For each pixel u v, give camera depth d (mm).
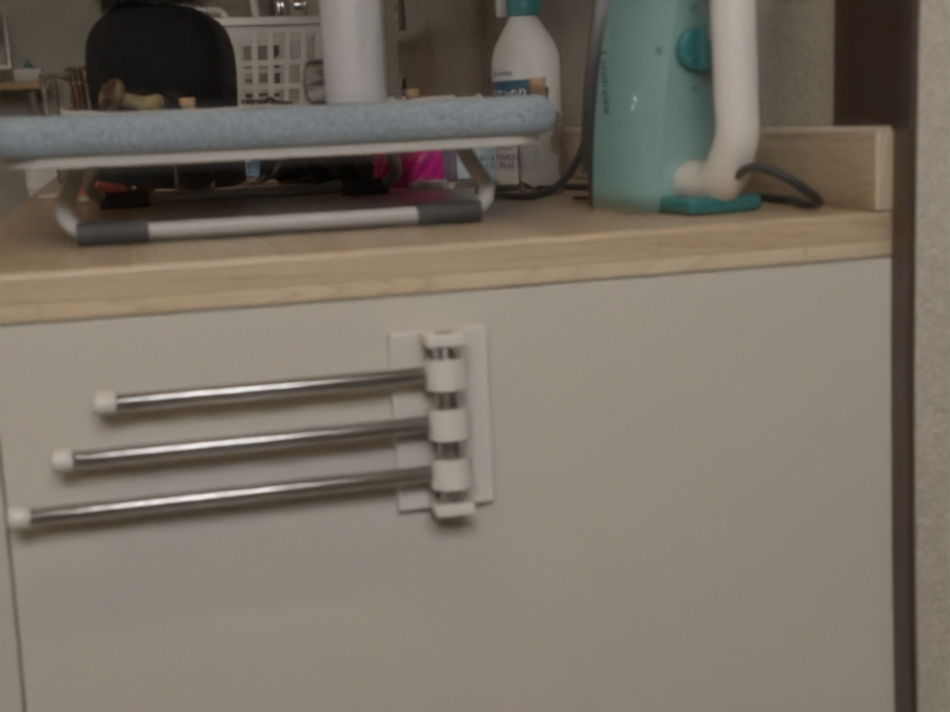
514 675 914
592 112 1032
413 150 934
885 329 933
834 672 964
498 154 1438
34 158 887
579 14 1516
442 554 891
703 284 900
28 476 828
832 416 934
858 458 943
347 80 937
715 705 949
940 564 945
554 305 881
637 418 905
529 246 870
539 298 878
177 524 851
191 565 857
